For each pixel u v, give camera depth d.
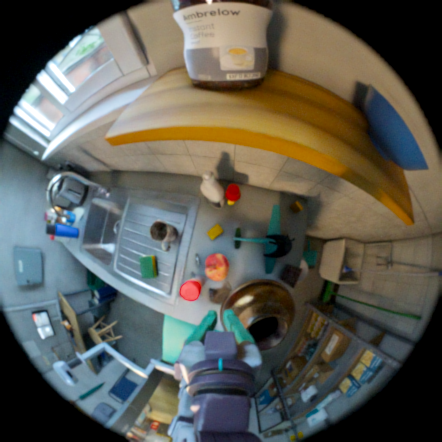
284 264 0.466
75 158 0.425
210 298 0.450
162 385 0.990
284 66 0.084
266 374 0.982
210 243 0.500
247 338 0.133
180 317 0.458
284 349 1.060
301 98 0.078
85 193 0.585
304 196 0.477
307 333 0.968
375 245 0.668
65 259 0.860
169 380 1.027
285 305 0.273
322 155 0.068
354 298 0.746
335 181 0.303
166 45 0.061
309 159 0.078
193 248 0.502
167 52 0.076
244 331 0.150
